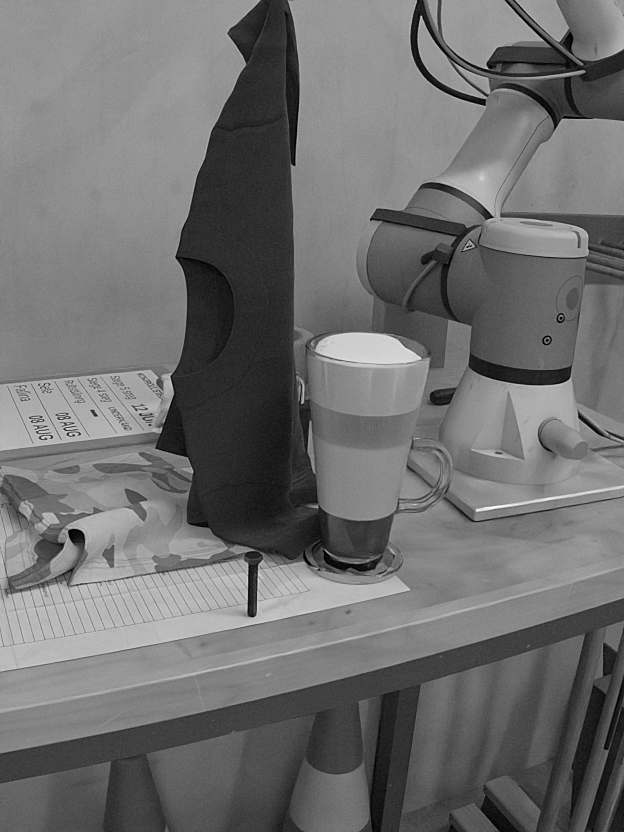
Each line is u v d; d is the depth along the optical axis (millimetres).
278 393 577
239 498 594
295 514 625
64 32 843
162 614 509
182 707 461
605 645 1492
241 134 524
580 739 1383
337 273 1072
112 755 476
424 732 1426
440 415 878
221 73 928
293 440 670
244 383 563
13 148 861
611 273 949
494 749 1530
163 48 892
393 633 509
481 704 1466
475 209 753
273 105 523
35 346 940
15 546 567
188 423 557
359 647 501
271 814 1338
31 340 936
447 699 1422
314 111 989
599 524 650
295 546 573
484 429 695
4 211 879
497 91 795
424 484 712
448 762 1484
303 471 677
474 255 693
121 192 926
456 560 590
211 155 530
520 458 686
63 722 431
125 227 941
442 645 531
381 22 986
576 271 661
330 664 496
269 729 1272
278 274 551
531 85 781
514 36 1068
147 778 990
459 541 617
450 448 720
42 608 505
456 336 1181
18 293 913
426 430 802
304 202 1022
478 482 692
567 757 1125
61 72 856
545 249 646
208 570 562
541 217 1154
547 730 1583
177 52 900
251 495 599
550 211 1182
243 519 605
